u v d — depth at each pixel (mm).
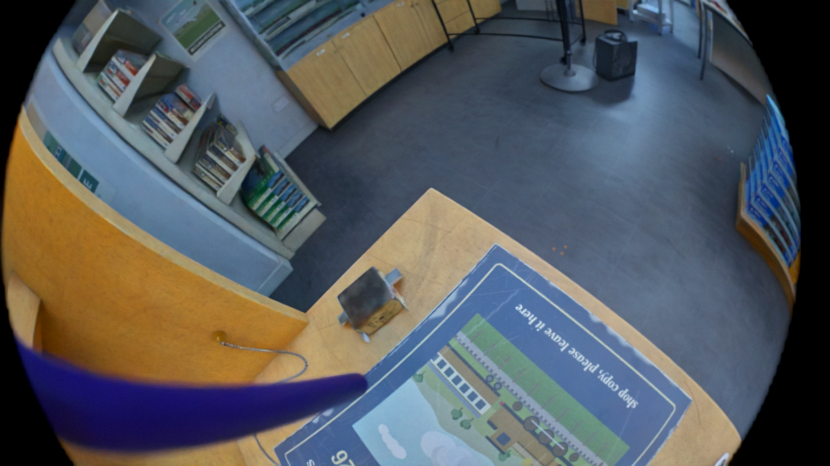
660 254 706
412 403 170
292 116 2208
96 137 494
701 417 70
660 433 78
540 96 1398
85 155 480
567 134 1174
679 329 544
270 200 1351
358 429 172
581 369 133
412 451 149
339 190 1696
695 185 703
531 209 1069
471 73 1835
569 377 135
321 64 1731
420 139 1624
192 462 151
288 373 261
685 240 659
